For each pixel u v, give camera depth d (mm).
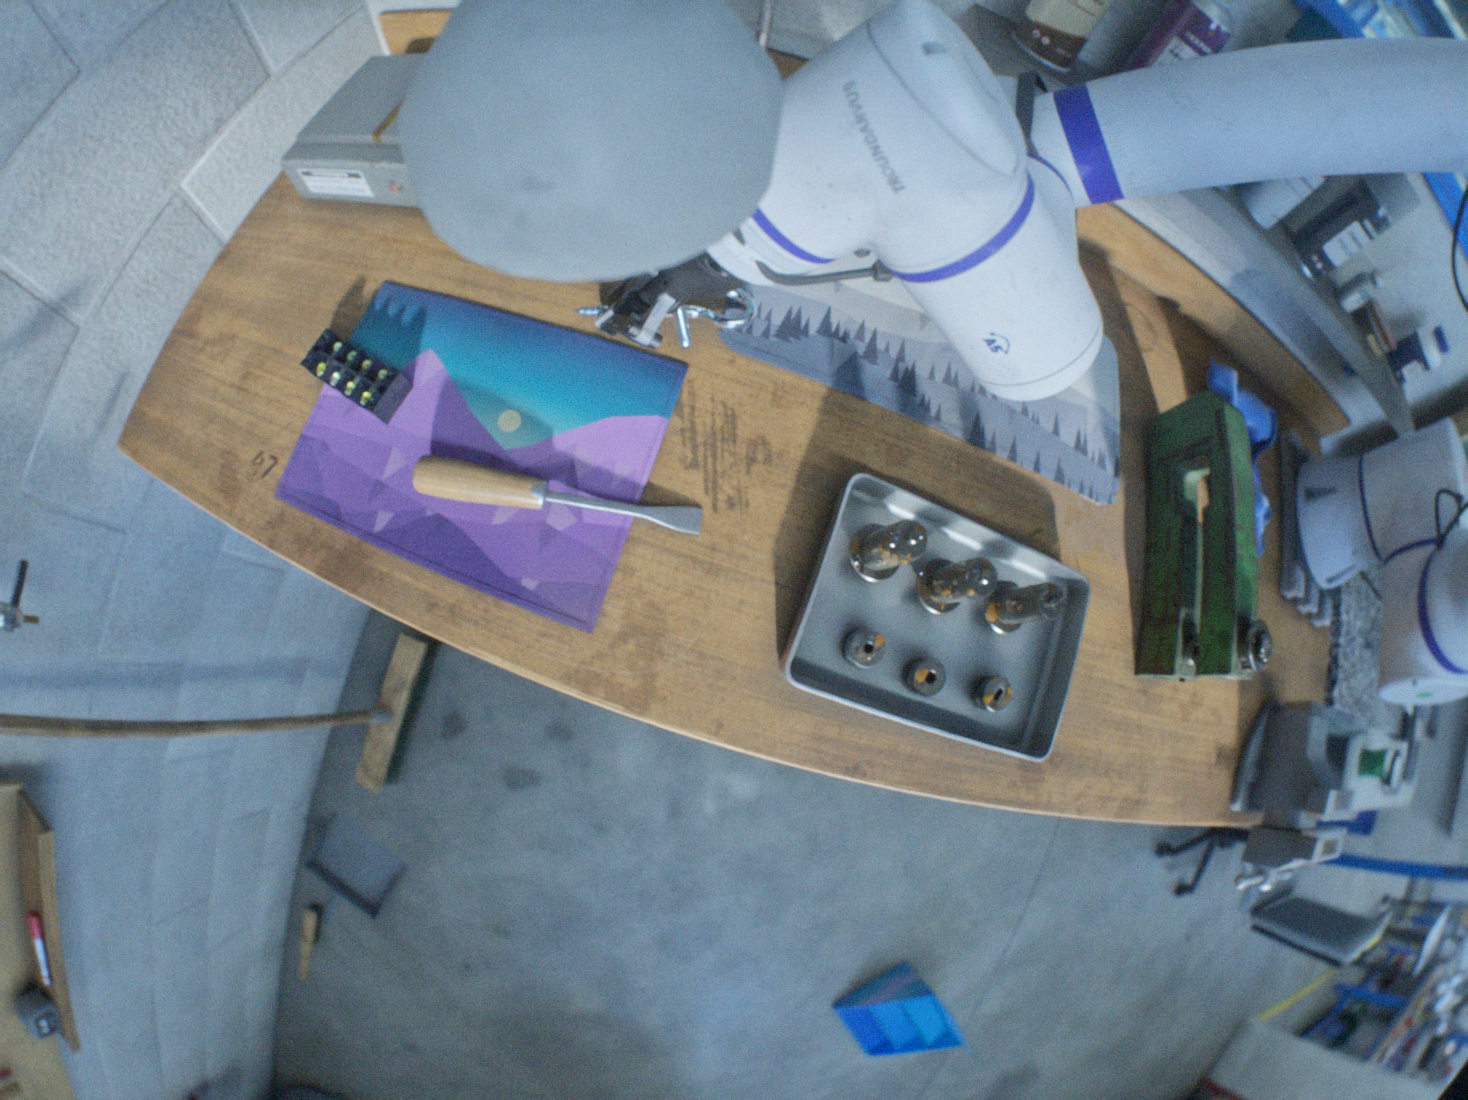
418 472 385
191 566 612
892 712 390
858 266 498
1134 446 472
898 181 198
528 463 428
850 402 459
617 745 1195
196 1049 461
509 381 445
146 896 471
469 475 390
